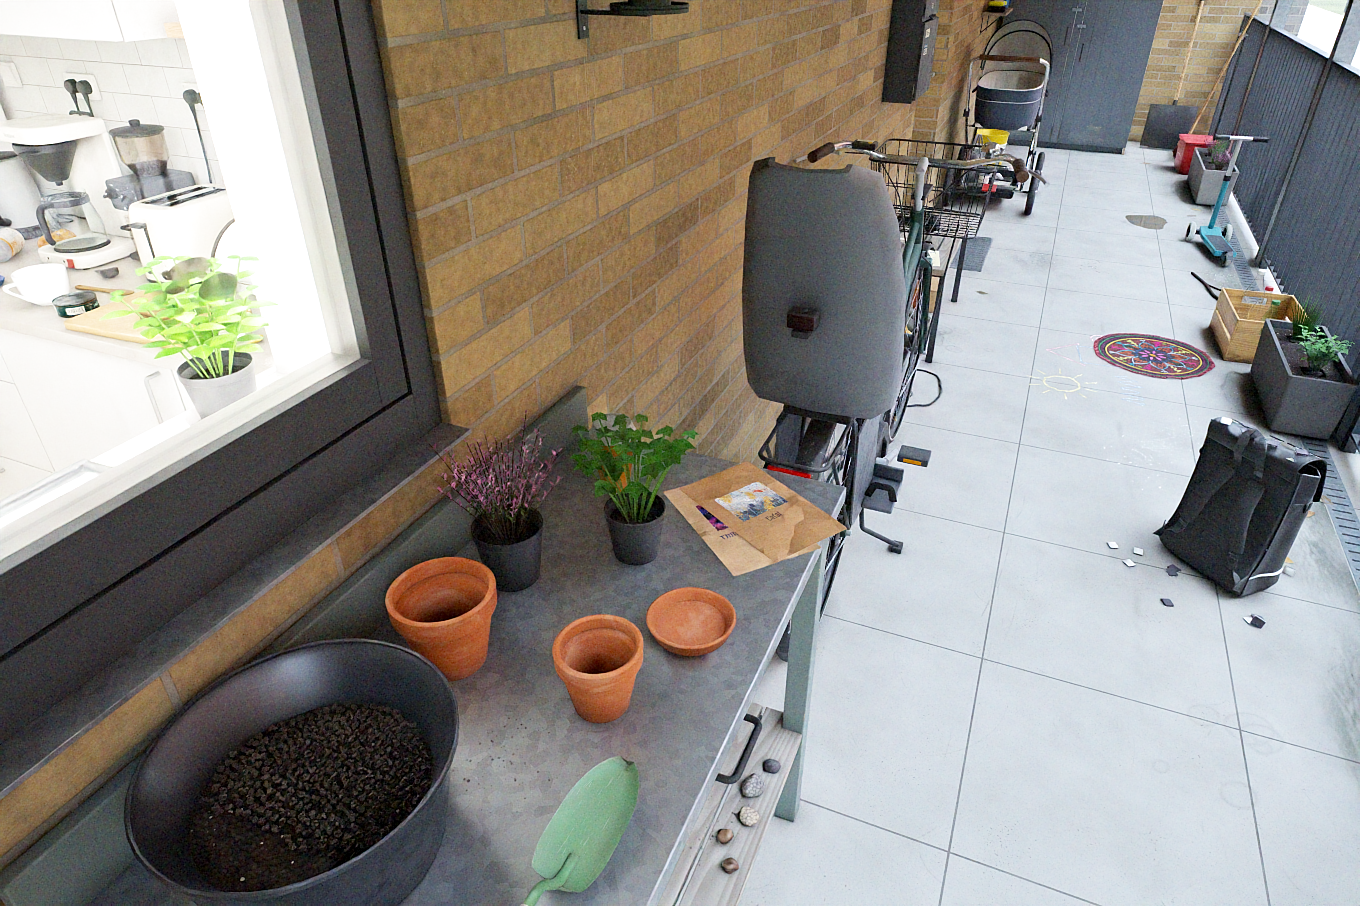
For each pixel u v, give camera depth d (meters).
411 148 1.043
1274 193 4.985
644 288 1.757
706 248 2.039
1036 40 5.859
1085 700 2.117
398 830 0.728
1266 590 2.475
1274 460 2.269
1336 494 2.900
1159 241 5.310
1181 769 1.942
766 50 2.145
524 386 1.400
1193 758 1.968
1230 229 5.187
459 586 1.092
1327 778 1.922
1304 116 4.672
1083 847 1.775
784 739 1.669
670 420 2.050
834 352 1.627
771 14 2.125
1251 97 6.130
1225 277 4.750
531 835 0.877
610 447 1.357
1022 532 2.714
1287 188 4.647
